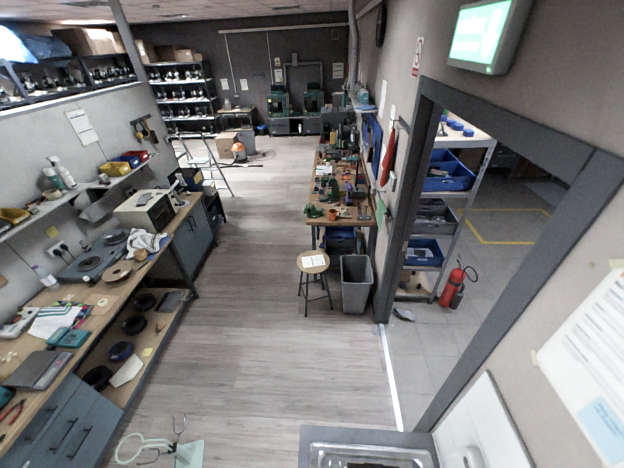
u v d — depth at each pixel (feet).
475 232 12.021
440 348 7.705
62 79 17.240
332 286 9.824
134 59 9.537
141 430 6.407
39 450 4.414
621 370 1.357
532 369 1.954
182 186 10.759
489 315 2.443
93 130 7.696
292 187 16.579
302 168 18.945
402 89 5.508
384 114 7.301
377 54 8.448
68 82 18.338
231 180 17.866
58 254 6.535
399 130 5.721
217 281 10.314
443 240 11.673
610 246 1.419
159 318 8.367
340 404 6.655
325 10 20.033
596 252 1.493
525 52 2.047
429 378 7.053
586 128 1.556
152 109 10.277
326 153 12.713
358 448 3.602
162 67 24.334
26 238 6.026
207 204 11.603
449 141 5.616
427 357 7.511
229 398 6.891
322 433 3.765
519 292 2.062
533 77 1.964
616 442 1.375
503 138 2.264
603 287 1.449
